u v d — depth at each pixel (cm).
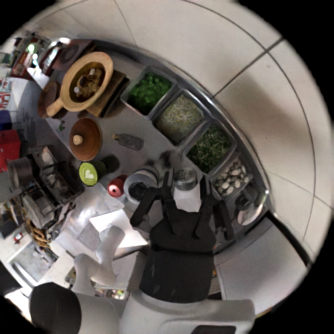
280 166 15.2
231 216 37.6
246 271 23.2
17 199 102.4
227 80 14.1
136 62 28.4
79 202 169.0
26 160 93.5
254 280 15.8
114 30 15.4
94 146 38.3
